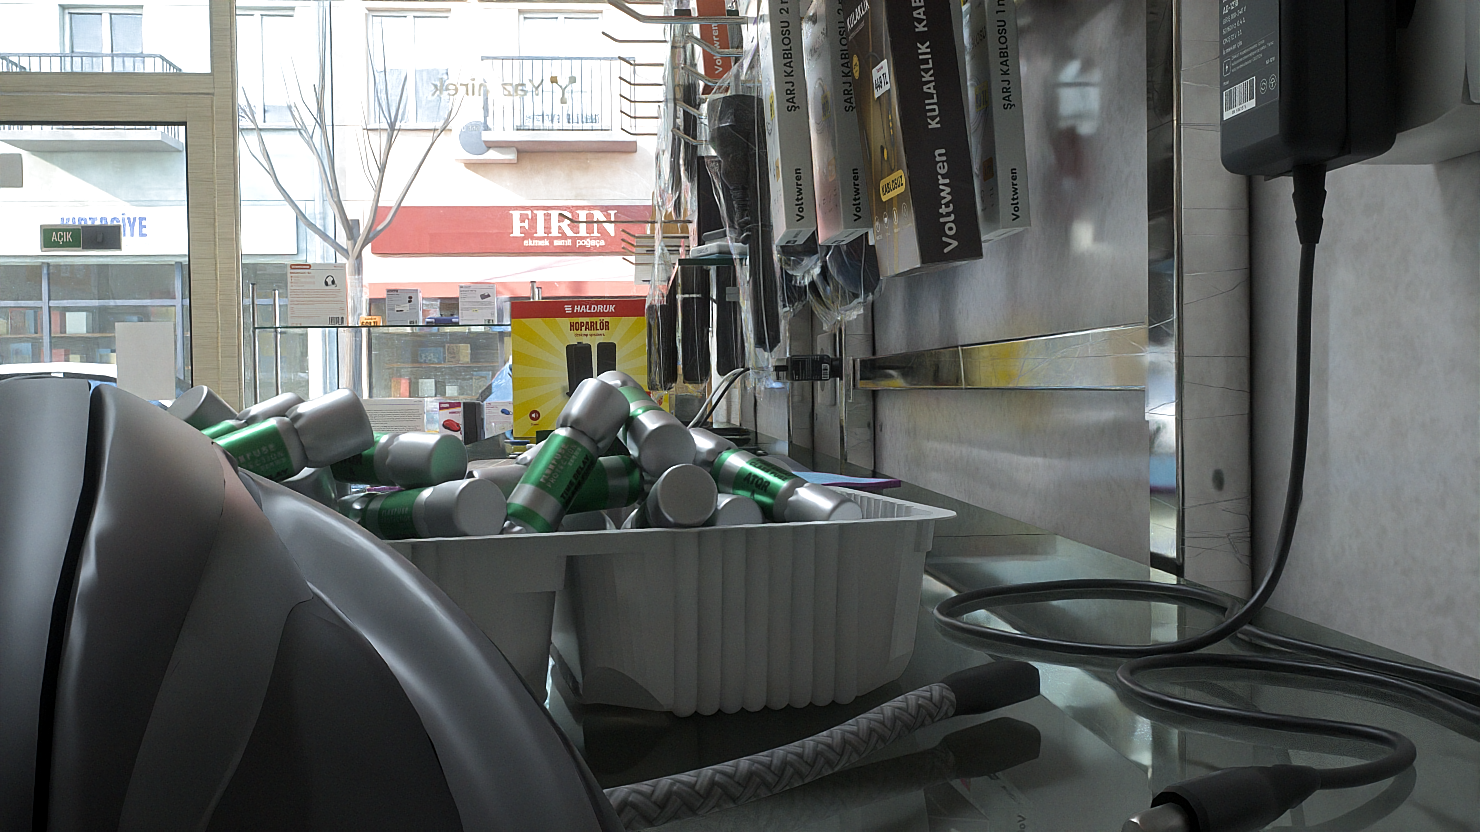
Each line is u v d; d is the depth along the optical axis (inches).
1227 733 11.70
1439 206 14.77
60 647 4.74
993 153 26.14
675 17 30.43
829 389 58.13
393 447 11.18
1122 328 22.03
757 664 10.89
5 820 1.98
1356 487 16.55
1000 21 25.95
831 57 25.67
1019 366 27.86
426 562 10.08
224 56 181.83
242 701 2.62
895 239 23.66
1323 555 17.37
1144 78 23.08
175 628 2.38
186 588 2.49
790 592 10.94
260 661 2.79
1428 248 14.98
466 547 10.20
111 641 2.27
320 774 2.69
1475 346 14.18
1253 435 19.26
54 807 2.01
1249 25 13.06
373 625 3.43
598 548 10.47
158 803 2.20
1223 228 19.10
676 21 30.45
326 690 2.95
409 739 3.04
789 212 25.67
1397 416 15.64
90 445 4.16
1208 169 19.06
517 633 10.44
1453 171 14.51
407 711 3.14
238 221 182.76
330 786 2.69
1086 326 26.21
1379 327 15.99
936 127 22.48
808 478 35.79
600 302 74.79
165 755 2.24
